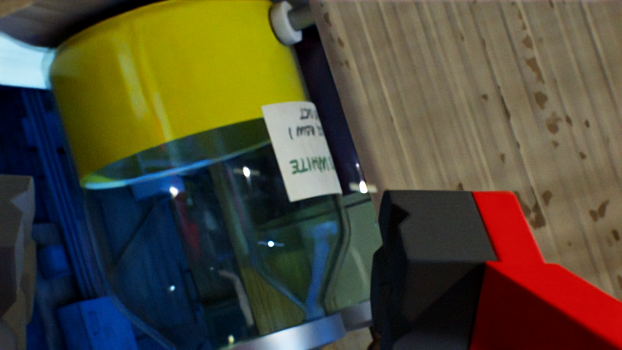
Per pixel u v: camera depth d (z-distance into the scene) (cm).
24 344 13.6
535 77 18.7
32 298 14.3
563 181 18.5
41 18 86.1
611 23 18.3
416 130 19.3
